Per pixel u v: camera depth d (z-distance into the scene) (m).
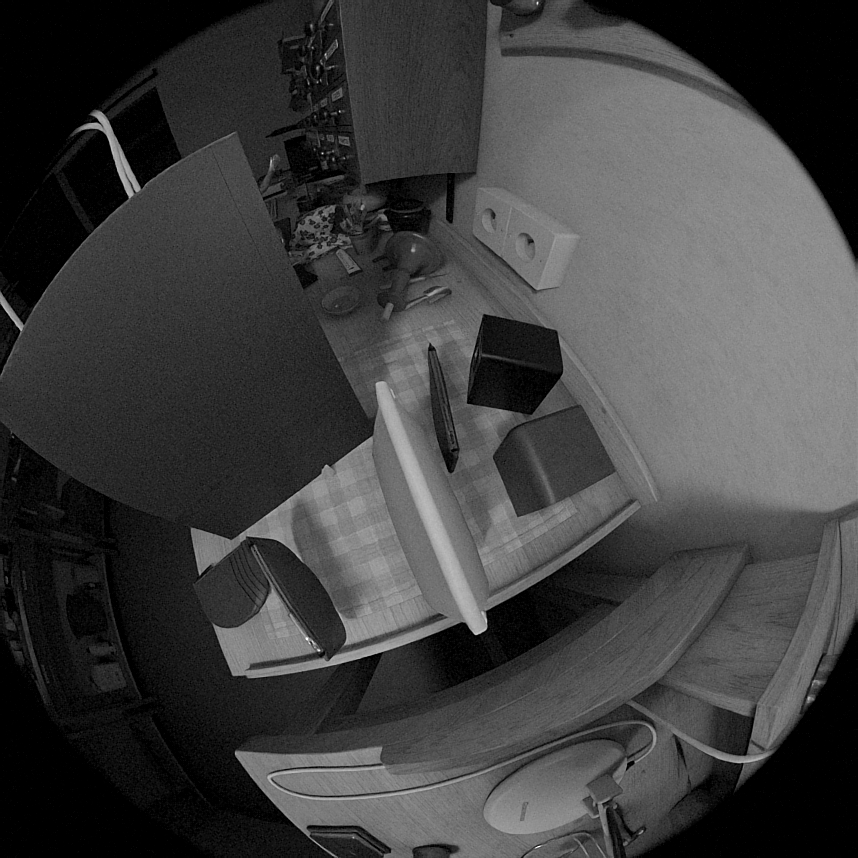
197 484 0.188
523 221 0.241
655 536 0.271
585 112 0.097
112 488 0.117
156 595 0.901
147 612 0.846
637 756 0.095
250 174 0.071
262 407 0.190
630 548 0.328
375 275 0.452
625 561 0.345
